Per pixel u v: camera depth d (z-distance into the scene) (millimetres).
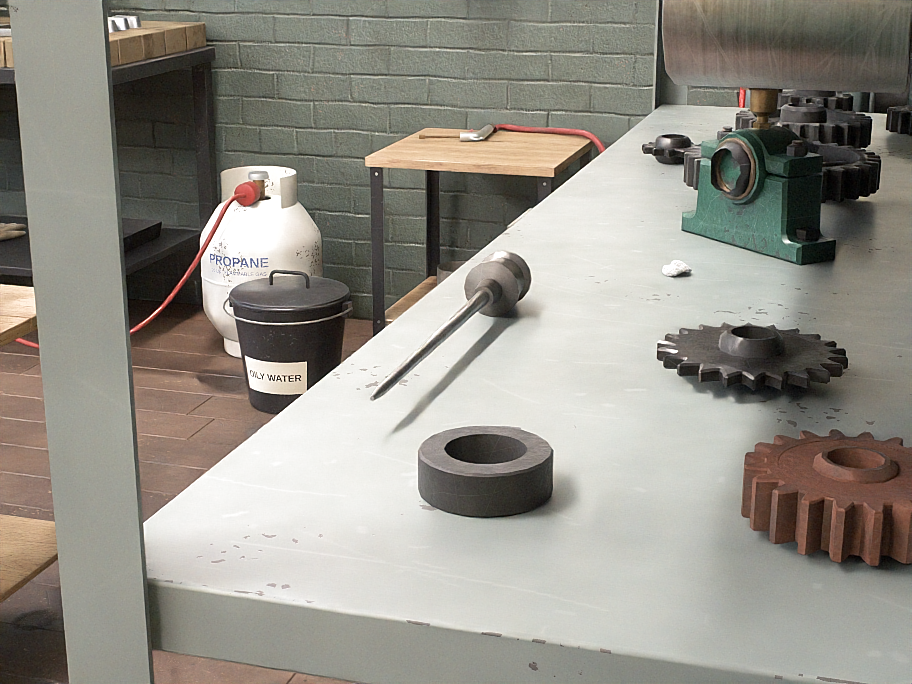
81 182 496
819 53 210
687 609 520
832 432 616
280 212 3606
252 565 554
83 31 479
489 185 3827
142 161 4109
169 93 4024
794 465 581
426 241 3822
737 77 218
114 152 490
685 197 1208
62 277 509
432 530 584
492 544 571
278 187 3755
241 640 538
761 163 1000
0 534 2327
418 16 3754
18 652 2290
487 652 508
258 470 644
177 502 610
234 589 535
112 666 552
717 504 608
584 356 800
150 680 549
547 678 504
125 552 535
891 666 482
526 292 890
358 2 3791
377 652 522
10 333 2068
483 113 3776
